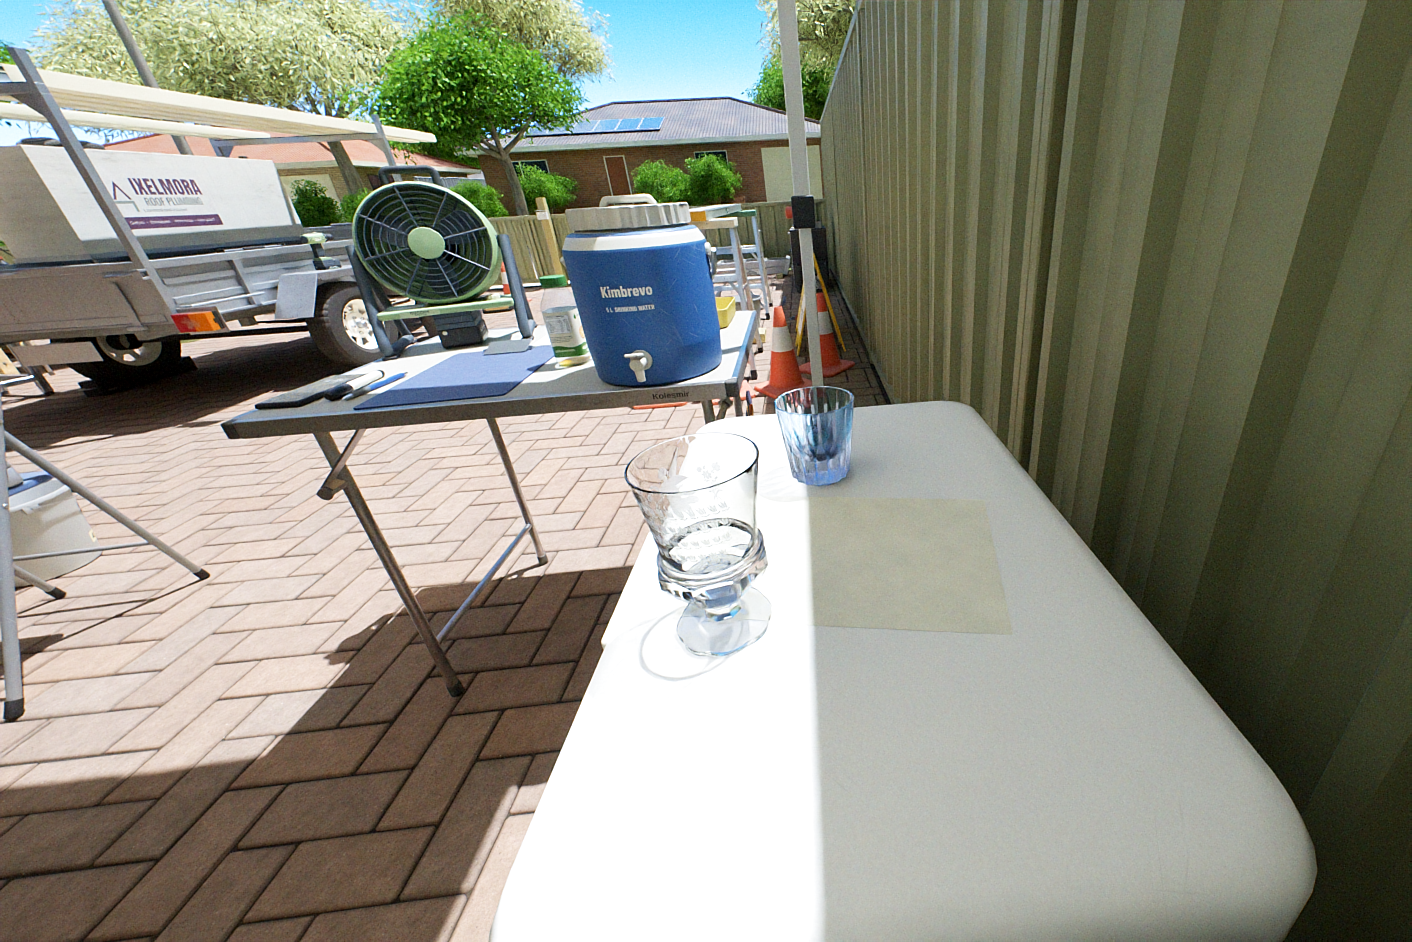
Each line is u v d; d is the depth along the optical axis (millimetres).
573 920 236
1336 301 395
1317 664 437
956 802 272
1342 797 398
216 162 3828
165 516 1982
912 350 1987
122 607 1512
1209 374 528
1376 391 373
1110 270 678
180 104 2948
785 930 230
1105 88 660
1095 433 754
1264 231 451
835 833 262
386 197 1072
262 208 4128
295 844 916
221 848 913
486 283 1179
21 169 2909
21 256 3077
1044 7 723
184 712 1173
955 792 277
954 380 1439
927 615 391
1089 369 755
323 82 17669
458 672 1239
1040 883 240
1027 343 877
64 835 946
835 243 5780
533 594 1471
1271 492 467
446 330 1173
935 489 554
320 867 878
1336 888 418
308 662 1288
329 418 834
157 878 876
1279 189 407
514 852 883
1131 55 605
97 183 2499
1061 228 749
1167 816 261
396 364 1093
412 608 1068
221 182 3850
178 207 3569
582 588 1483
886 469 599
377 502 1994
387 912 817
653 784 289
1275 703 479
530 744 1061
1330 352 403
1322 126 370
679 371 879
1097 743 297
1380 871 395
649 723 323
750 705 330
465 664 1256
